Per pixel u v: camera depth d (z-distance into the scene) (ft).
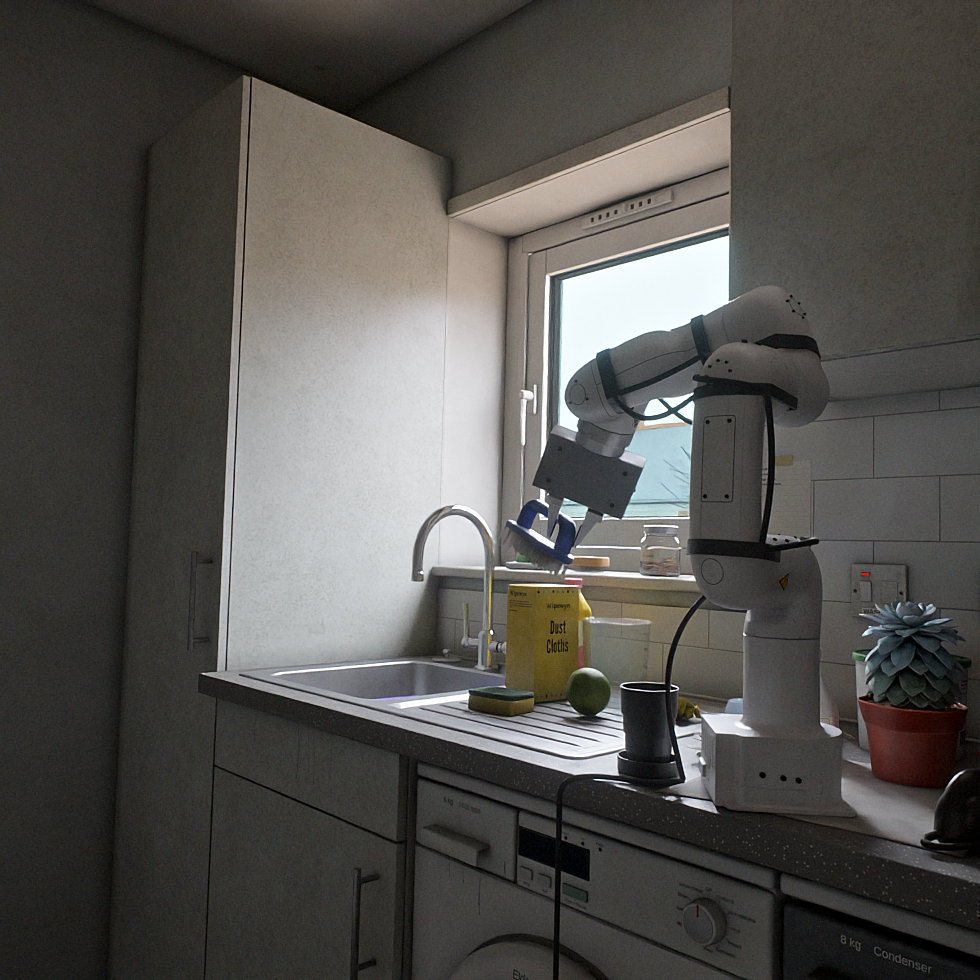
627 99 6.061
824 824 2.855
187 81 7.543
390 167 6.944
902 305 3.558
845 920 2.876
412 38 7.356
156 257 6.999
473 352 7.497
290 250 6.312
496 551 7.624
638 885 3.434
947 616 4.354
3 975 6.415
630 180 6.514
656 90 5.884
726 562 2.891
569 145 6.431
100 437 6.976
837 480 4.800
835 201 3.789
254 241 6.119
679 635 3.370
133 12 7.095
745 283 4.083
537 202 6.974
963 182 3.416
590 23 6.352
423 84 7.748
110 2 6.971
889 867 2.549
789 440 5.017
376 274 6.826
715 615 5.296
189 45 7.548
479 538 7.492
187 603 6.238
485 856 4.053
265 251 6.176
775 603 3.039
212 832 5.774
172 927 6.110
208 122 6.453
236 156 6.096
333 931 4.734
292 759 5.127
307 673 5.979
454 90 7.430
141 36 7.280
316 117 6.489
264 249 6.171
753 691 3.132
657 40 5.903
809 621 3.093
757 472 2.877
